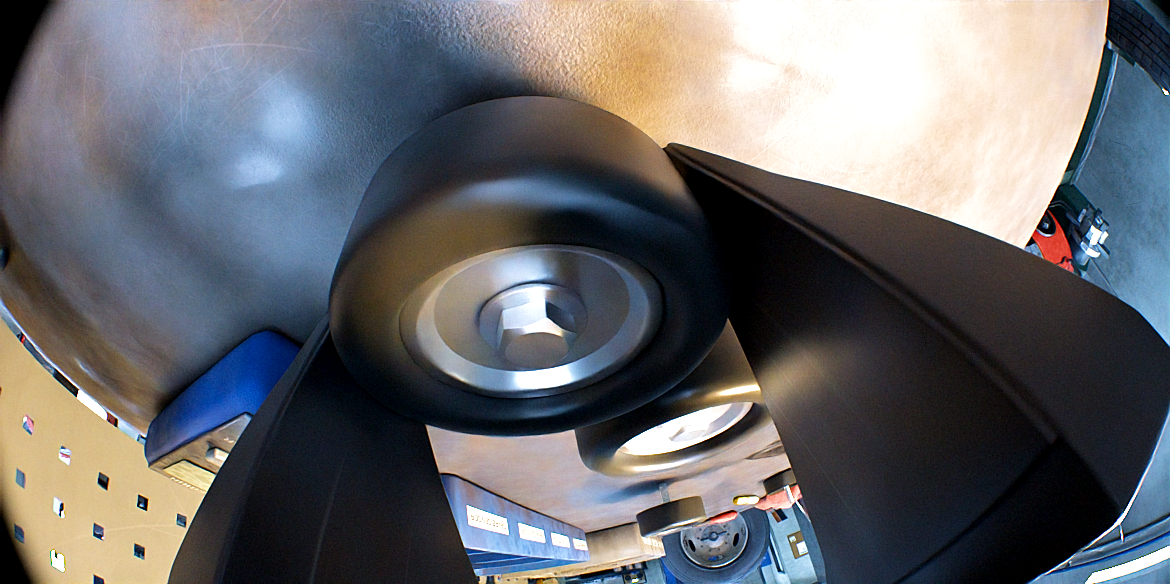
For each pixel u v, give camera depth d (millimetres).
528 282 54
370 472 51
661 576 5416
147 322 73
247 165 58
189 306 77
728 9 59
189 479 106
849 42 66
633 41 63
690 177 58
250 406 77
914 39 64
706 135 82
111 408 95
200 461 93
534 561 382
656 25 61
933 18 58
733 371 83
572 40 61
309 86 52
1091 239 968
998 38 59
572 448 212
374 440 55
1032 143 95
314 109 56
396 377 53
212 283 75
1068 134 91
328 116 58
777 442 325
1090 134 966
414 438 66
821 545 57
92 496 65
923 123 86
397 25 50
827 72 72
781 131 84
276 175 63
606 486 299
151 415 110
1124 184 889
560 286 56
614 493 327
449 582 56
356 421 52
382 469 54
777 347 52
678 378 68
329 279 88
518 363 59
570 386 73
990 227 139
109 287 56
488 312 55
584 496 314
